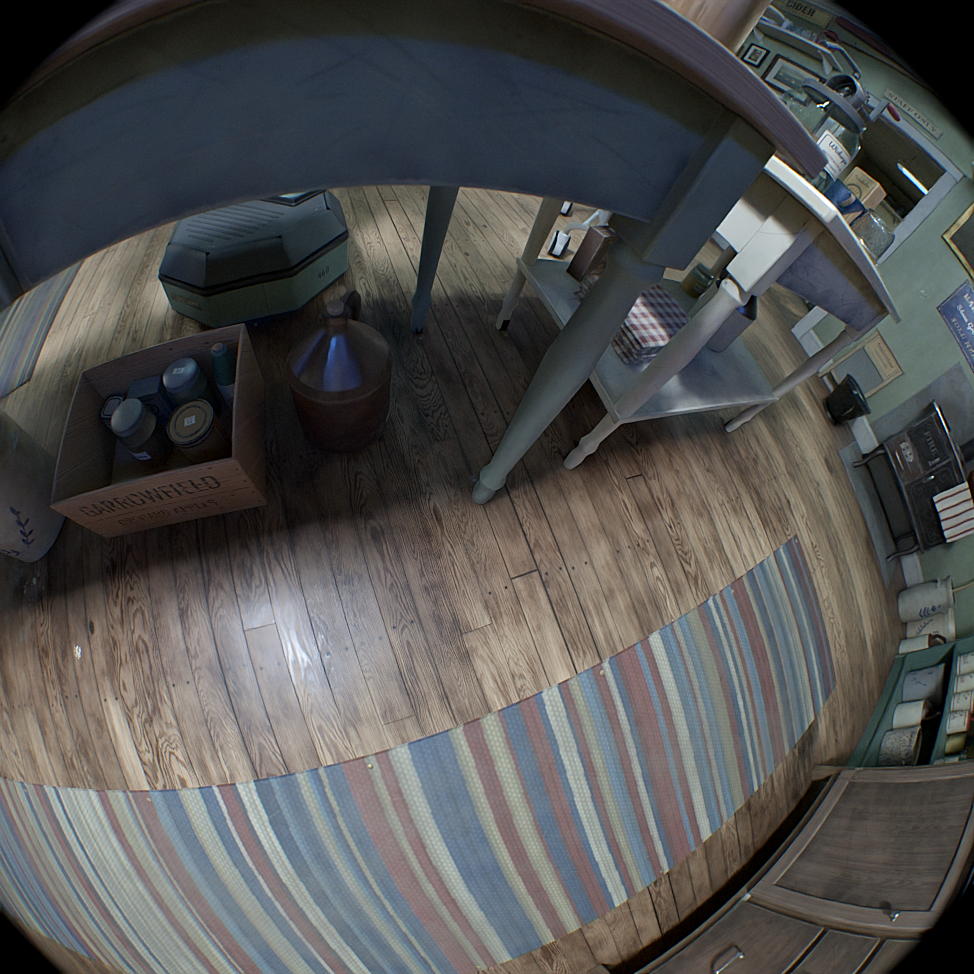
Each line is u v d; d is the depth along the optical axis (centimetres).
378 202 116.8
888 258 96.0
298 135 10.2
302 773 51.9
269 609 61.6
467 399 88.7
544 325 106.6
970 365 65.8
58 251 7.4
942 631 92.1
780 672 83.8
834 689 88.7
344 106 9.6
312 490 71.7
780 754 74.0
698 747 70.2
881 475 153.1
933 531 96.7
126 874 27.3
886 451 122.0
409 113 11.1
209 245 57.8
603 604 78.3
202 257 57.2
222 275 61.5
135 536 57.8
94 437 52.3
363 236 105.4
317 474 73.1
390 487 76.0
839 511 125.2
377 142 12.2
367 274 98.0
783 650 86.9
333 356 54.6
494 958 41.1
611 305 30.6
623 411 65.3
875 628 109.0
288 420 75.6
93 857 25.0
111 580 53.0
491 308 103.7
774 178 21.5
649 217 20.9
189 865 35.8
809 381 165.8
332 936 37.4
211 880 35.9
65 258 8.1
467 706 64.2
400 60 8.0
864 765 69.4
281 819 47.0
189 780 44.7
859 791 48.0
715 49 5.1
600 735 67.0
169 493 51.1
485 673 67.3
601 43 7.7
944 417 89.5
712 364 85.0
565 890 51.5
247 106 7.6
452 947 41.4
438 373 89.5
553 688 68.7
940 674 69.2
